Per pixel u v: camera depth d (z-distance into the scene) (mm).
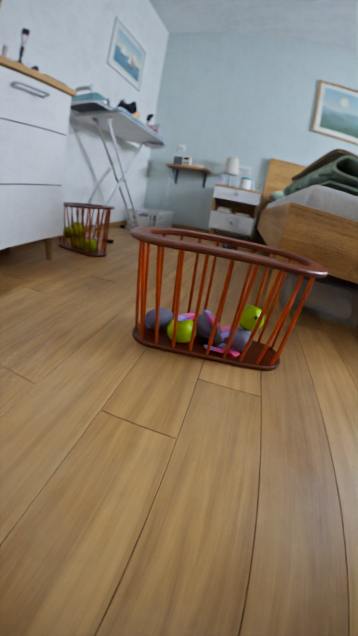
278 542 213
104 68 1263
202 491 277
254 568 185
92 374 452
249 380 503
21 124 612
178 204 2640
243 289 590
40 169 782
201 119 2148
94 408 380
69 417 353
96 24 957
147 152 2397
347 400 467
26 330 542
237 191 2057
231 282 1129
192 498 267
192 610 142
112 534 211
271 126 1983
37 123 670
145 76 1761
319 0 819
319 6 883
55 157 828
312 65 1533
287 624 120
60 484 253
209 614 139
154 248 1572
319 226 635
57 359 472
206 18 1406
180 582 170
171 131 2290
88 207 1044
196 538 219
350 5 737
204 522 238
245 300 450
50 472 264
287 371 548
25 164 706
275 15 1165
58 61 911
